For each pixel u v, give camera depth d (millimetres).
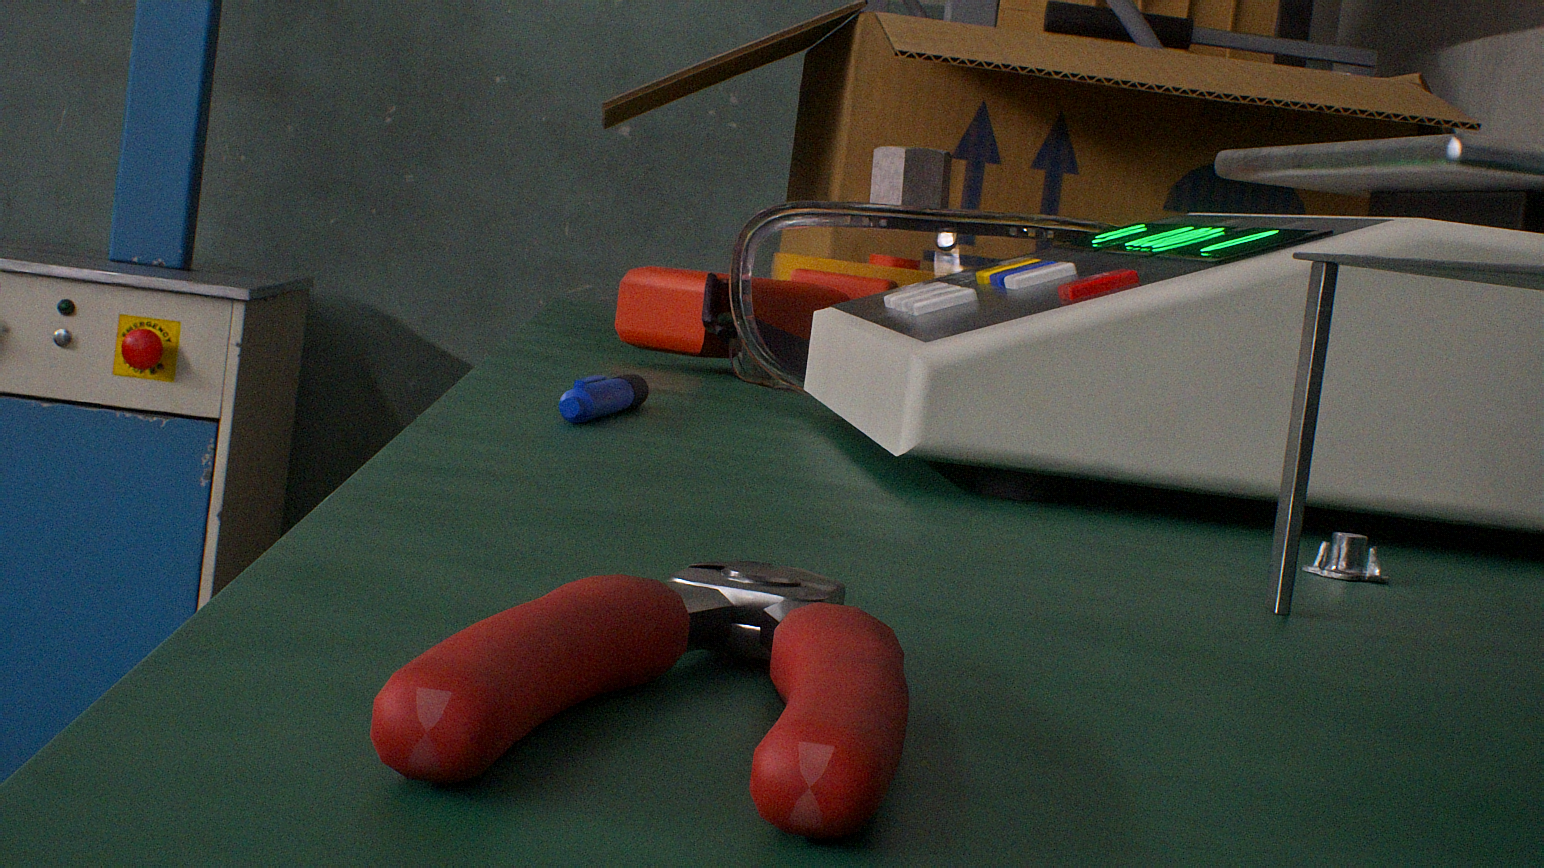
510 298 3622
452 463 693
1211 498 891
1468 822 378
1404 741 442
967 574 595
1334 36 3638
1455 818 380
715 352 1248
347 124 3600
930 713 411
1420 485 787
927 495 772
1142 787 373
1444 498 787
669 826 313
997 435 778
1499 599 685
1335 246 783
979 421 777
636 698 392
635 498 665
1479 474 788
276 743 331
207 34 3207
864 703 328
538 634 352
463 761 311
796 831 310
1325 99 1390
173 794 298
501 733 316
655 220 3622
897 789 351
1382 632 585
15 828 275
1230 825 355
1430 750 436
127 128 3210
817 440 926
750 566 456
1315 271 595
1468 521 791
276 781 310
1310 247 785
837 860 306
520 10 3598
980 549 648
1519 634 614
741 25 3610
